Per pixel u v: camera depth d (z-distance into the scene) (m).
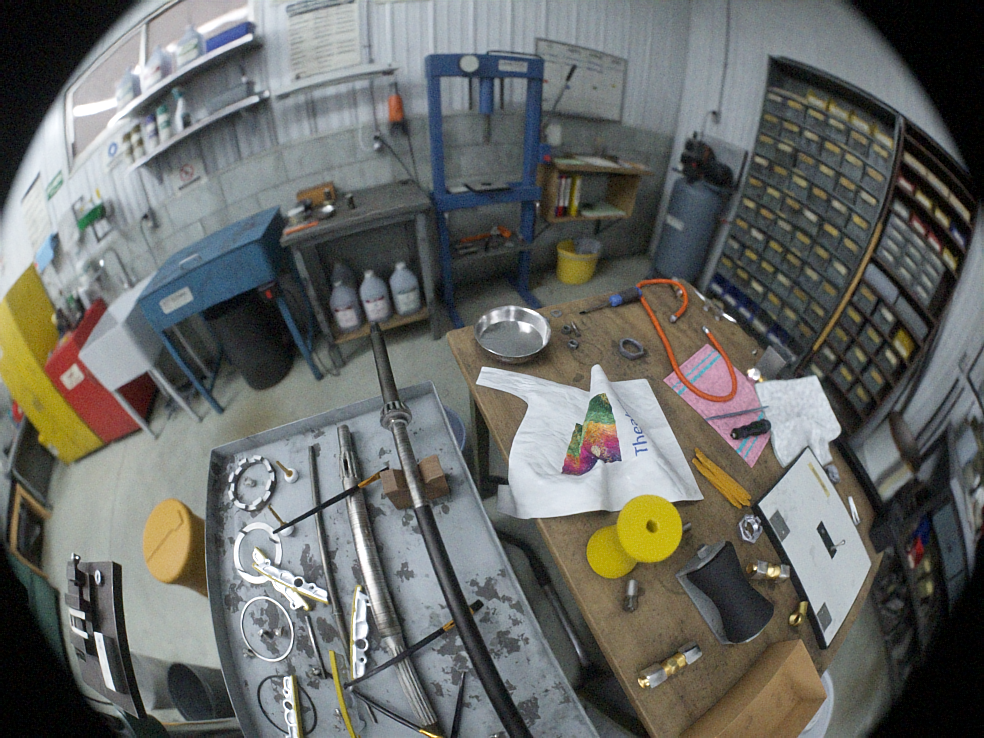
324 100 1.080
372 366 1.769
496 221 2.058
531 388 0.554
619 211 2.047
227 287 1.073
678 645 0.272
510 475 0.466
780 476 0.415
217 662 0.609
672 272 2.125
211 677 0.448
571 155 1.752
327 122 1.181
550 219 1.864
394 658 0.257
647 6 0.970
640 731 0.313
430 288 1.643
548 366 0.602
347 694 0.222
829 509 0.338
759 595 0.242
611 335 0.666
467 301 2.184
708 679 0.225
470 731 0.214
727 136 1.485
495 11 0.965
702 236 1.833
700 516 0.396
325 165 1.351
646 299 0.769
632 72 1.430
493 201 1.584
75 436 0.875
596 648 0.848
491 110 1.232
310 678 0.237
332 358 1.804
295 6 0.560
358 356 1.823
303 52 0.810
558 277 2.383
